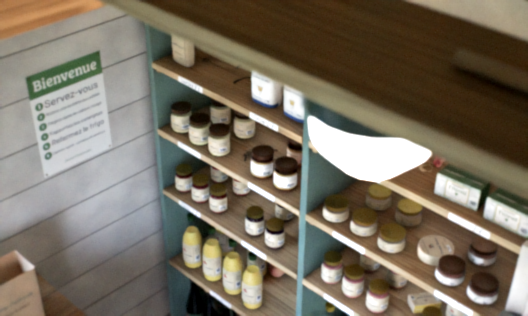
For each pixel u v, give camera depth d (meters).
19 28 1.088
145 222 3.309
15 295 2.575
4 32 1.073
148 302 3.551
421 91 0.631
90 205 3.028
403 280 2.704
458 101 0.618
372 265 2.772
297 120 2.521
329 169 2.597
